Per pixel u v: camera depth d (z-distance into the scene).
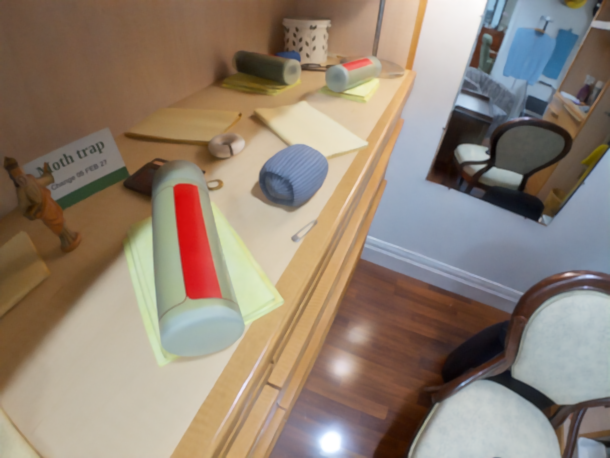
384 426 1.034
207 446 0.158
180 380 0.187
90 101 0.361
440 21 0.690
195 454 0.153
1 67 0.223
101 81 0.364
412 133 1.010
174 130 0.433
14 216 0.290
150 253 0.247
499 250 1.189
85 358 0.187
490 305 1.445
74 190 0.307
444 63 0.777
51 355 0.182
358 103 0.553
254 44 0.696
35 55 0.255
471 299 1.477
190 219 0.202
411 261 1.487
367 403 1.103
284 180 0.292
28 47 0.242
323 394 1.126
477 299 1.460
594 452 0.790
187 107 0.516
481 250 1.240
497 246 1.180
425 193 1.174
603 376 0.502
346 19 0.775
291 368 0.372
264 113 0.468
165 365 0.193
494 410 0.681
